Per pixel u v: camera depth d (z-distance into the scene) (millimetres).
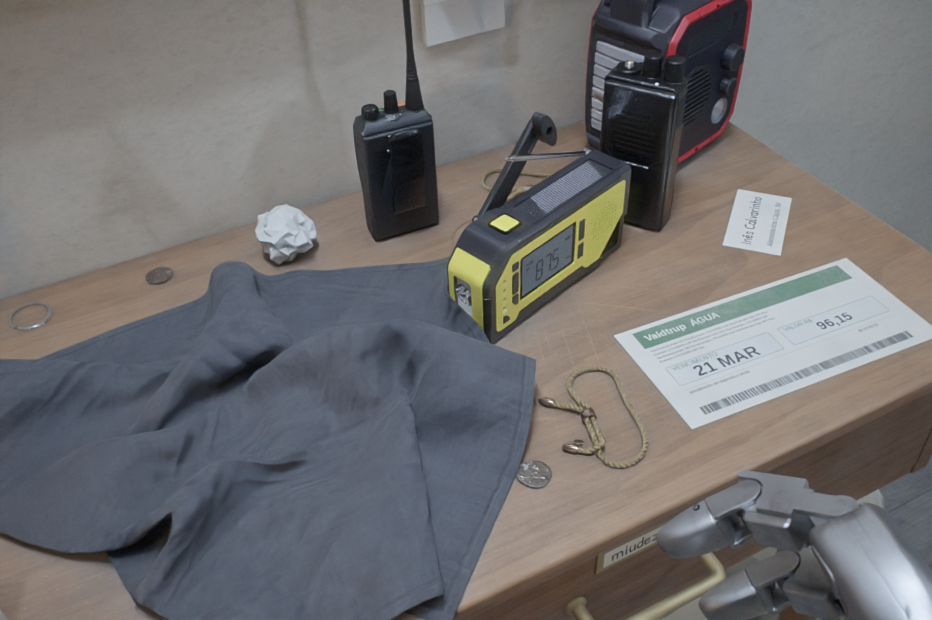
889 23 1037
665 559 638
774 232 751
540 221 639
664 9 723
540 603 589
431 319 684
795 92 1030
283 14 703
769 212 772
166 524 543
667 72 678
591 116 807
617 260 732
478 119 847
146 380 630
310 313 689
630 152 723
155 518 509
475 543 533
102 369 622
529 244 635
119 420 619
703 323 670
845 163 1153
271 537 541
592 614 634
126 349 673
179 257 758
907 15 1043
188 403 616
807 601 465
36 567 535
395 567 504
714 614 488
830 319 668
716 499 459
